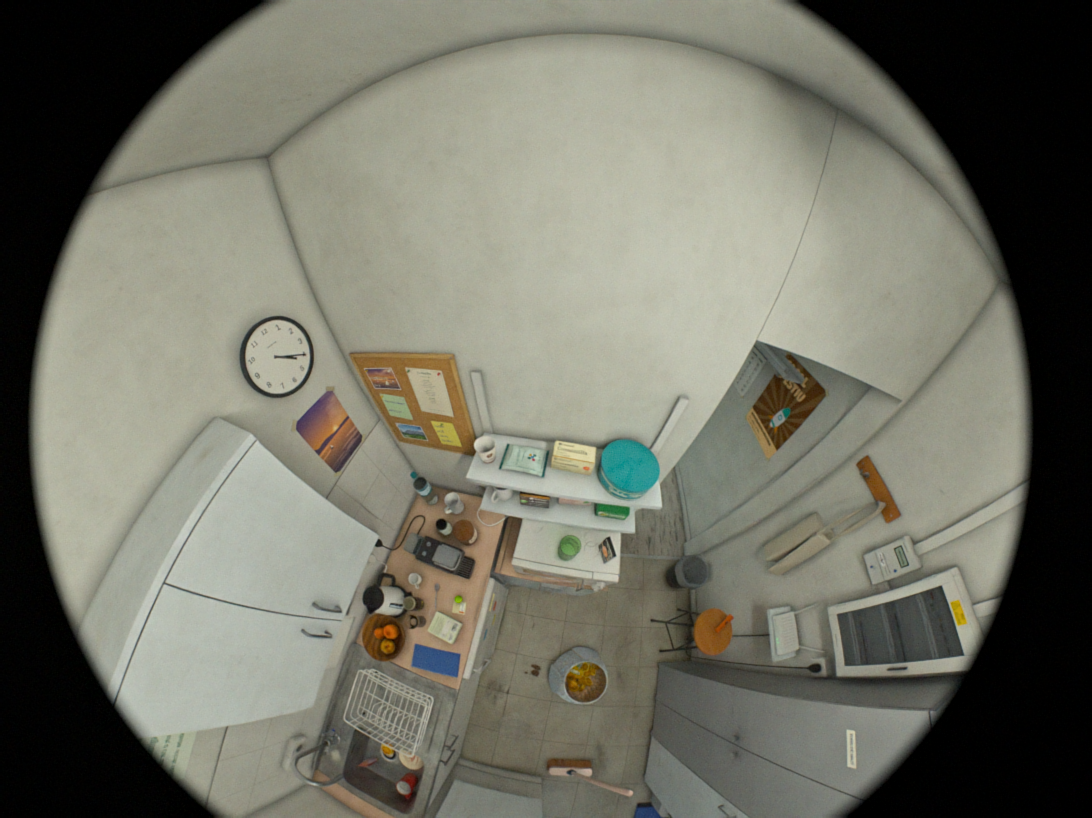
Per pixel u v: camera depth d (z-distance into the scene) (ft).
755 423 4.269
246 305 1.184
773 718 0.952
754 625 2.752
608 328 1.742
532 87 0.615
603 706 3.520
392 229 1.374
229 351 1.137
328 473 2.479
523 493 2.976
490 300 1.758
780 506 3.076
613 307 1.608
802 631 1.741
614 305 1.595
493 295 1.722
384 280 1.718
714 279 1.239
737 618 3.261
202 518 0.608
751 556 3.564
